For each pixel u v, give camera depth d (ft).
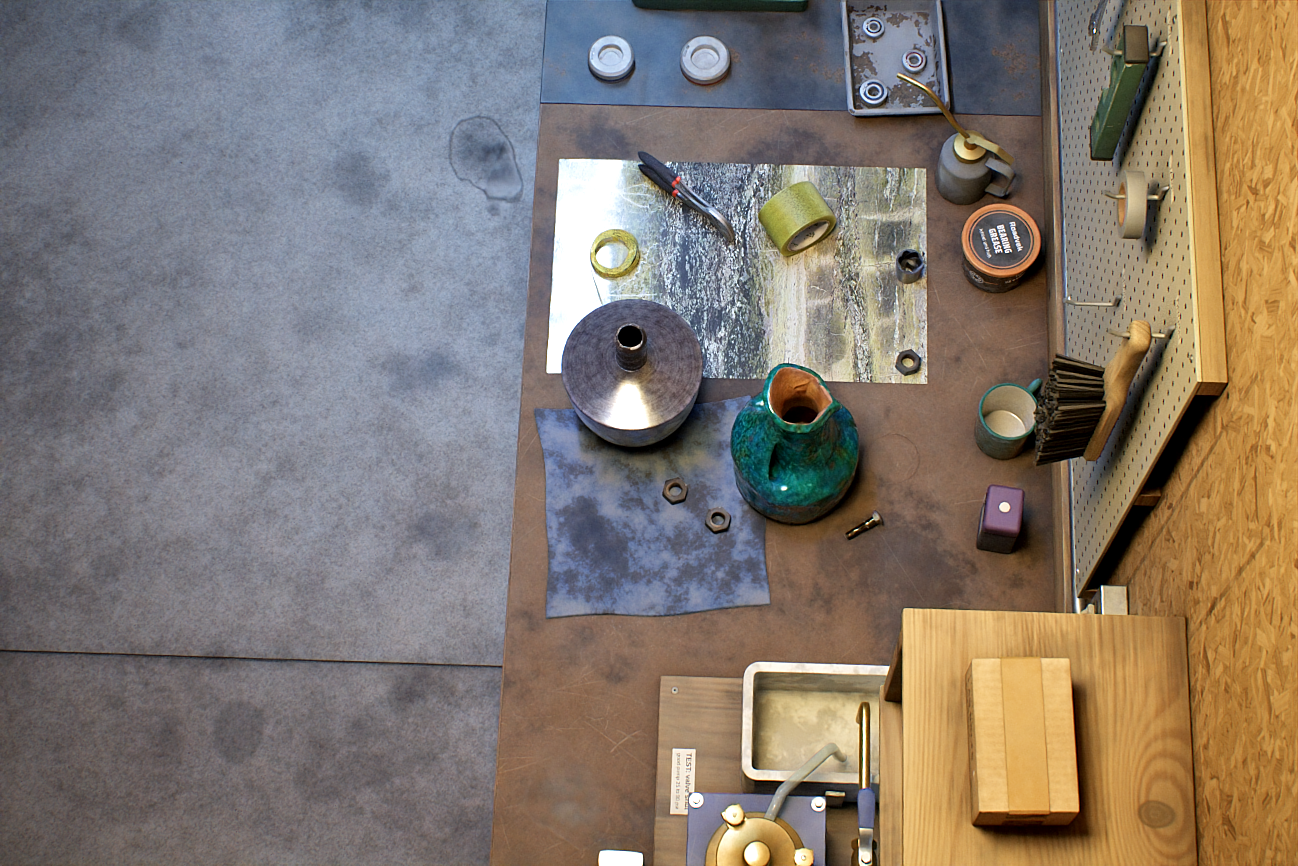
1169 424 7.380
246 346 13.776
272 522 13.355
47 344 13.795
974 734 7.151
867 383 10.447
